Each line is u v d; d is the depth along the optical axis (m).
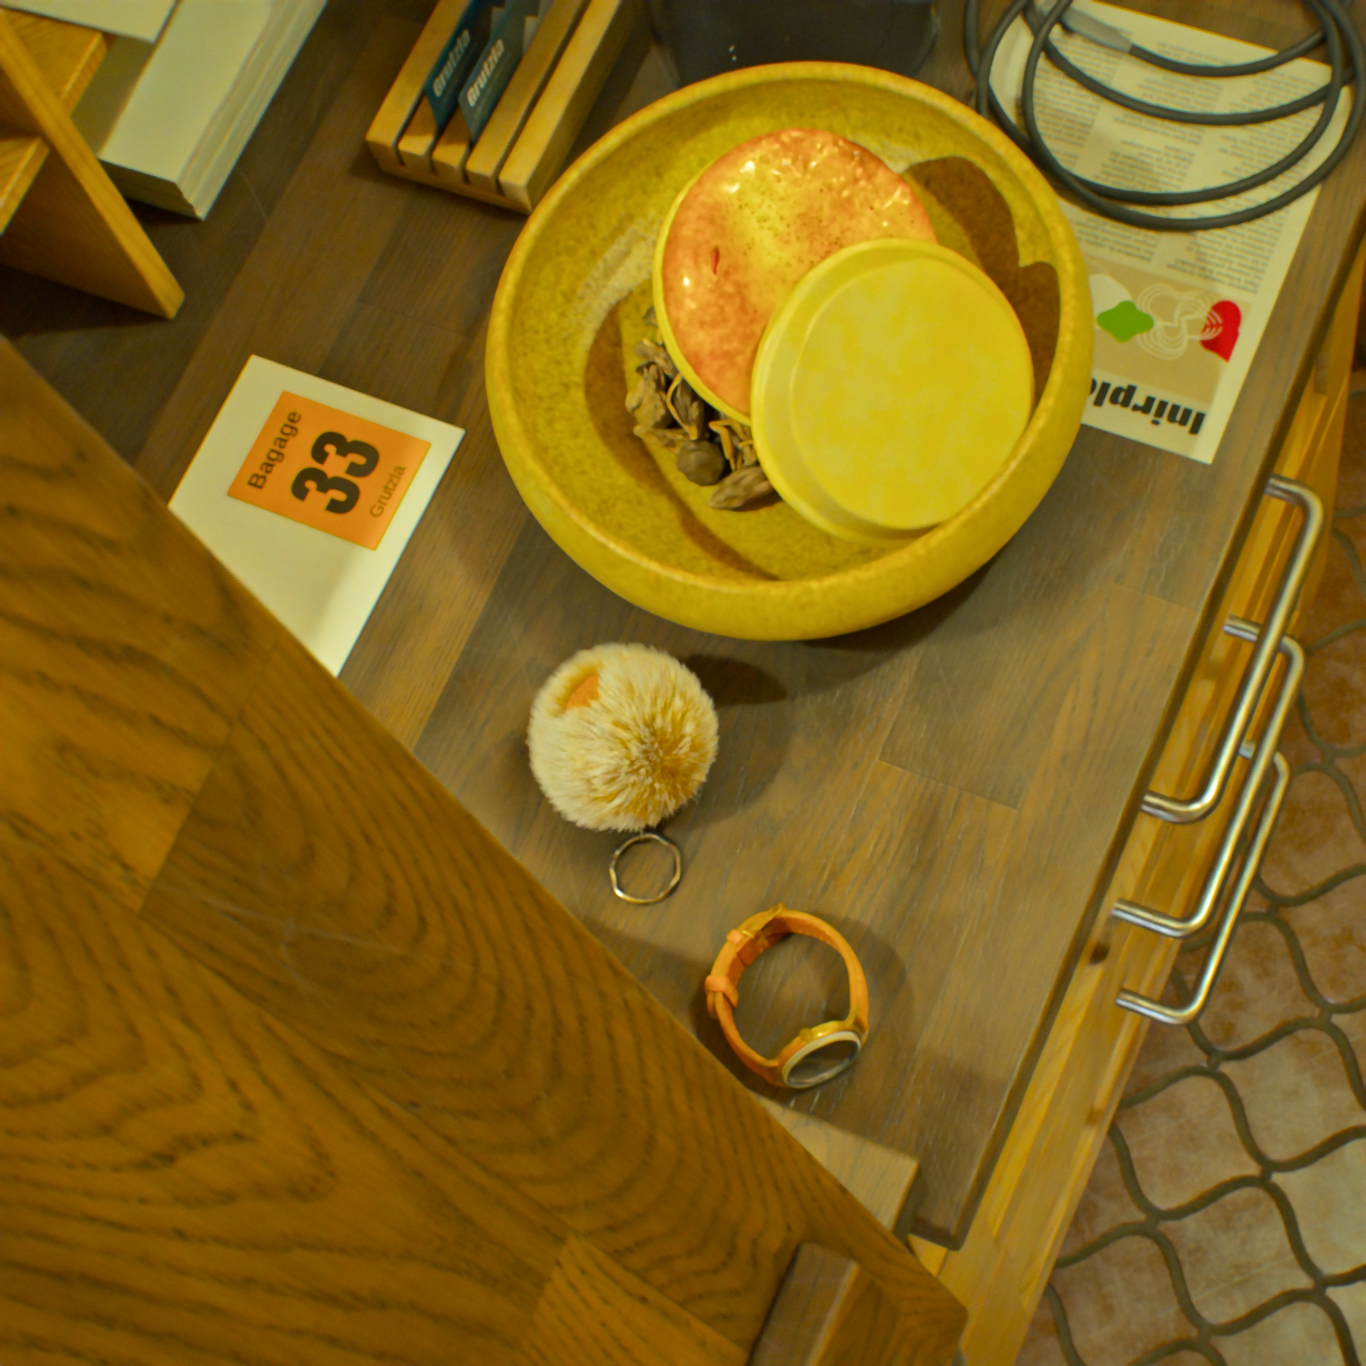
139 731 0.389
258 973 0.432
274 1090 0.445
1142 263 1.119
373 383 1.159
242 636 0.405
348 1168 0.472
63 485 0.360
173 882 0.405
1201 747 1.424
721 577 1.069
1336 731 1.822
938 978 1.020
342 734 0.436
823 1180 0.678
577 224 1.120
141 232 1.138
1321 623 1.853
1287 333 1.096
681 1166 0.599
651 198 1.131
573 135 1.184
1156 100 1.148
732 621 1.022
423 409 1.150
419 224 1.186
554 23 1.181
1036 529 1.082
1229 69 1.141
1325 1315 1.680
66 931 0.386
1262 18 1.155
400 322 1.169
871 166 1.043
